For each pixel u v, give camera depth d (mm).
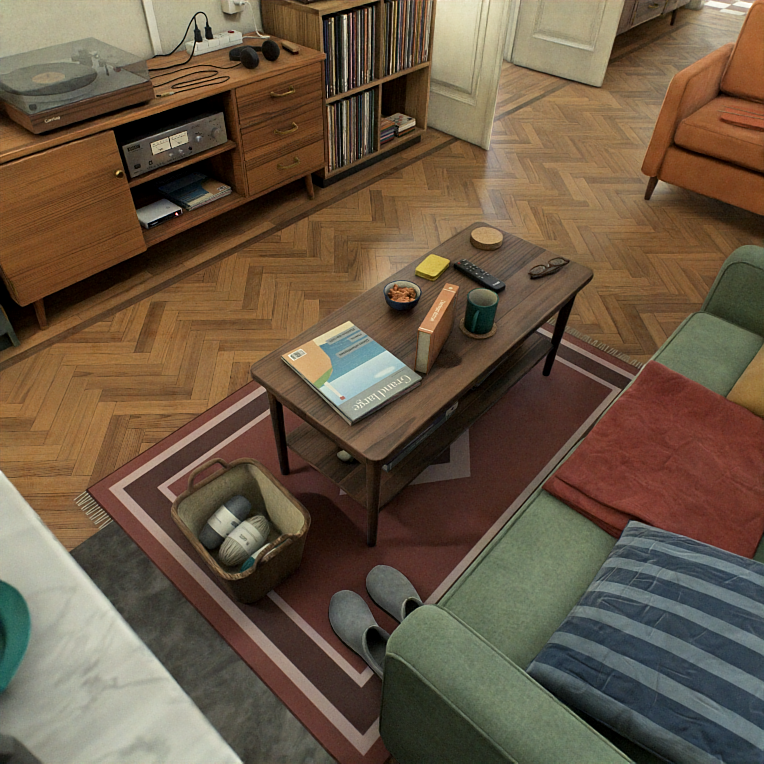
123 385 2071
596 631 958
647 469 1286
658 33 5121
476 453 1886
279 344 2236
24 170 1877
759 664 842
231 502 1605
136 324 2299
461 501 1760
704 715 816
